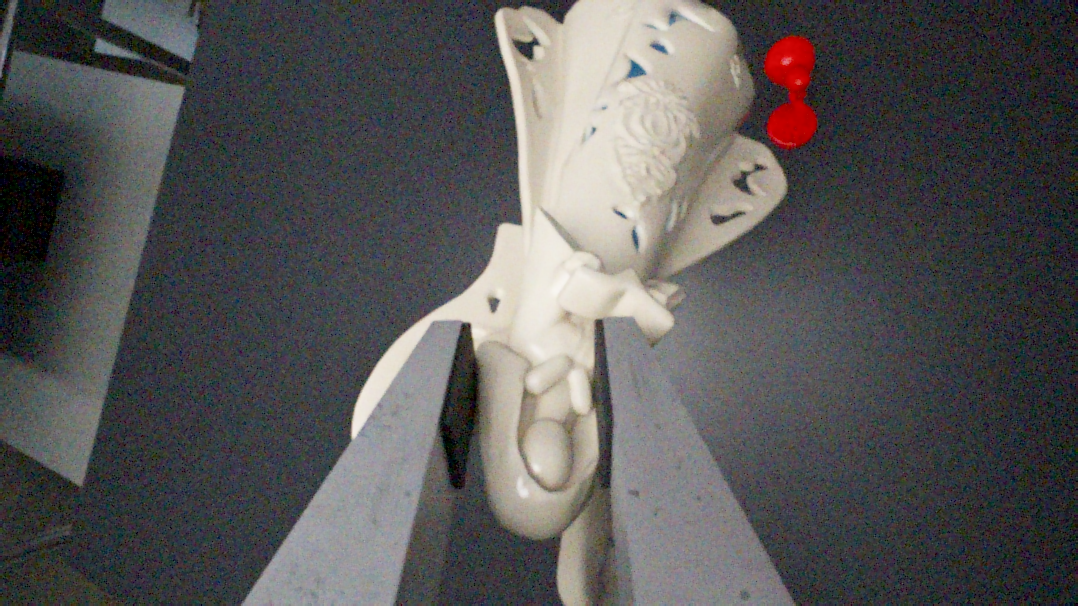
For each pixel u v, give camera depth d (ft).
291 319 2.445
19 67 6.219
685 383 1.904
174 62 4.676
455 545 2.153
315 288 2.411
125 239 5.580
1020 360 1.610
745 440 1.836
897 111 1.734
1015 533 1.597
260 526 2.455
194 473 2.589
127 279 5.549
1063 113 1.600
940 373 1.671
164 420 2.662
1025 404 1.602
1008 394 1.616
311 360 2.403
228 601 2.496
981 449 1.631
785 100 1.838
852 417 1.740
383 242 2.310
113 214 5.649
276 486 2.436
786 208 1.824
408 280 2.265
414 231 2.265
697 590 0.259
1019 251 1.621
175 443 2.634
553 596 2.022
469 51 2.217
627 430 0.341
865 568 1.713
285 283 2.463
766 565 0.267
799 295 1.801
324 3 2.455
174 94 5.442
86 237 5.763
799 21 1.834
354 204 2.363
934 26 1.711
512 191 2.135
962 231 1.667
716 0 1.921
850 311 1.753
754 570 0.265
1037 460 1.588
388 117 2.326
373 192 2.335
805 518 1.771
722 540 0.279
